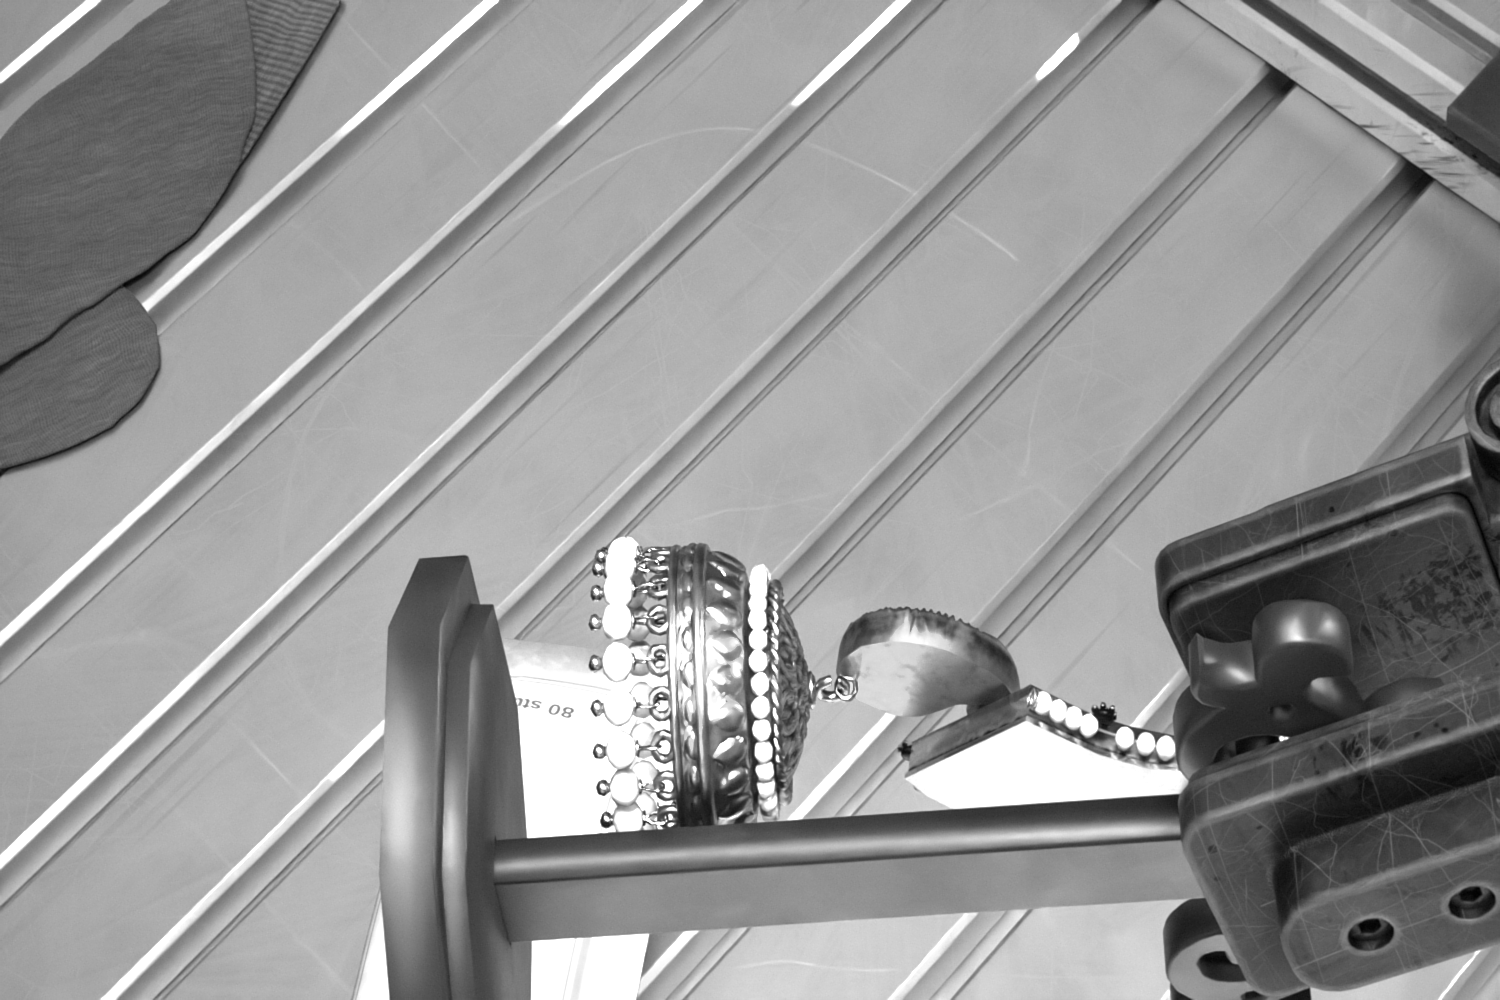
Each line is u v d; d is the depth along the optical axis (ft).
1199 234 2.812
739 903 1.342
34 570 2.739
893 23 3.007
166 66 3.007
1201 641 1.227
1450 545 1.281
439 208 2.921
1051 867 1.323
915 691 1.375
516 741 1.417
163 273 2.911
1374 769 1.222
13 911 2.553
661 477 2.756
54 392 2.833
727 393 2.776
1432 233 2.786
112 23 3.096
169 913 2.537
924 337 2.780
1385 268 2.770
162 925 2.532
